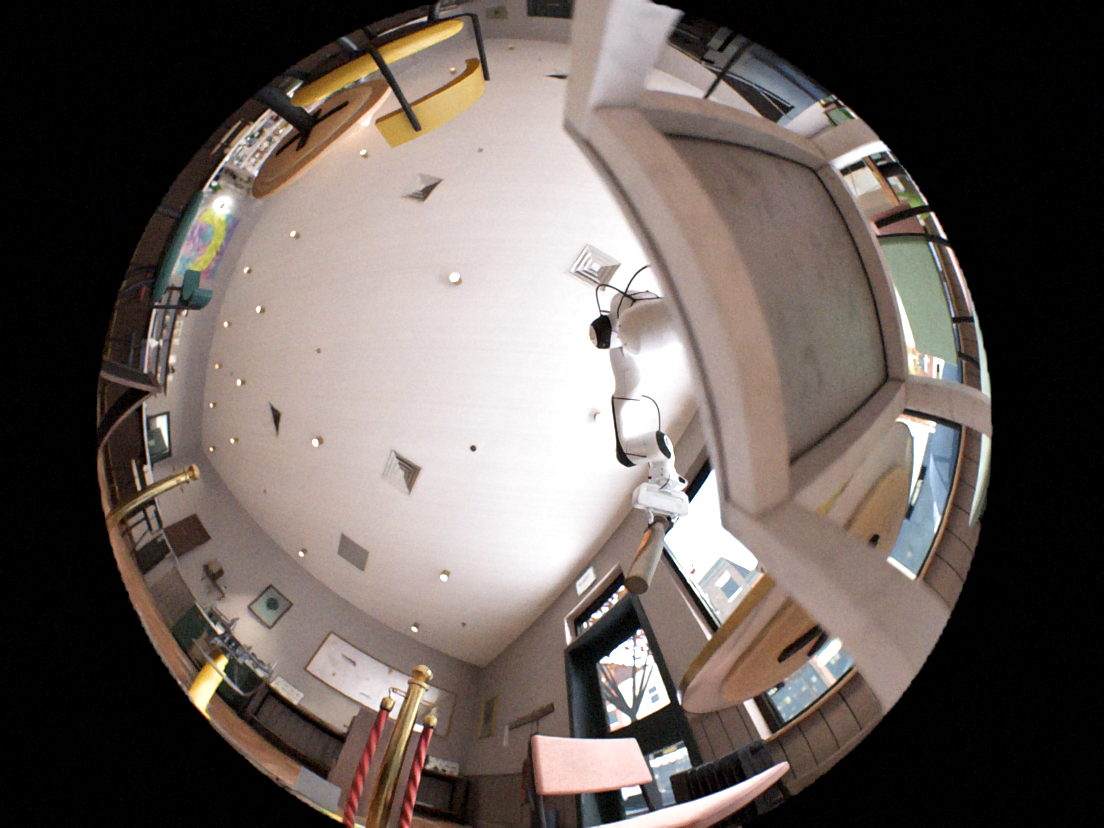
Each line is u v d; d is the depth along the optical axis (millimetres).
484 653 3315
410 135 267
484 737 1831
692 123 94
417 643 3244
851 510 174
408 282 2294
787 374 159
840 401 163
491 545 2861
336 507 2782
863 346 150
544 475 2698
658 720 961
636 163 100
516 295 2354
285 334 2326
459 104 241
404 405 2544
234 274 1998
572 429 2610
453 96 210
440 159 1953
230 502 2626
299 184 1775
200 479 2205
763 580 199
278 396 2483
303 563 3019
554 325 2416
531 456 2658
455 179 2041
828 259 133
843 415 166
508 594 3018
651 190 107
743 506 155
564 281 2330
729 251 108
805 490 138
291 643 1774
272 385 2450
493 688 2663
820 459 150
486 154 1967
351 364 2444
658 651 1286
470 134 1867
